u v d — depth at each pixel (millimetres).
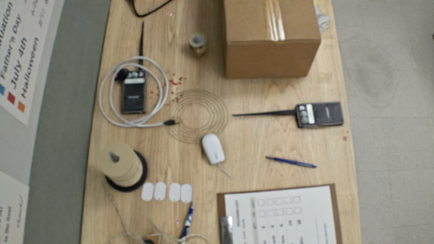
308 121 1061
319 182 1017
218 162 1033
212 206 995
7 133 619
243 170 1032
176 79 1136
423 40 2253
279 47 978
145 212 989
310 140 1062
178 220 981
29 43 694
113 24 1214
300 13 986
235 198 999
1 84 595
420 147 1984
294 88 1123
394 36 2261
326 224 969
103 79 1131
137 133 1072
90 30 1066
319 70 1146
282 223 973
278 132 1072
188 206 995
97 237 962
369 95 2105
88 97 1064
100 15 1154
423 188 1896
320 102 1086
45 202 767
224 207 991
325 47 1178
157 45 1181
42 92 764
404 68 2174
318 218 975
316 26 970
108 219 981
